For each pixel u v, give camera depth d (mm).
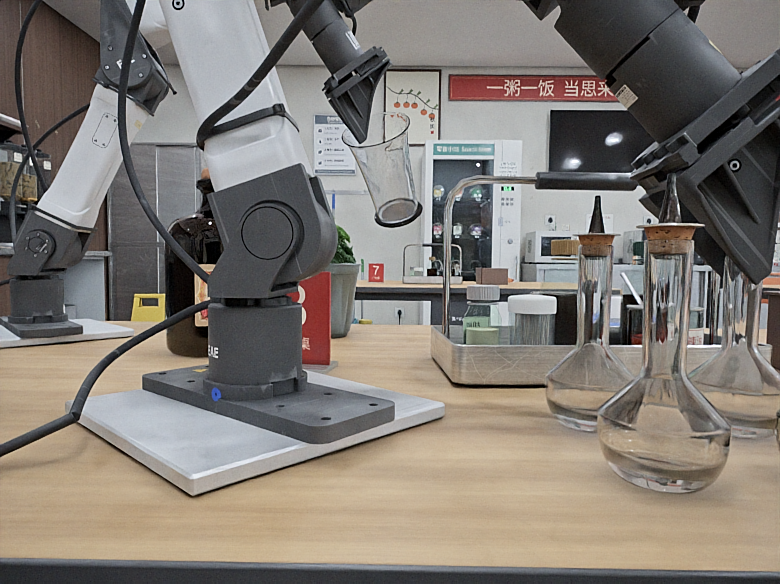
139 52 707
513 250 4181
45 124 3700
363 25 3987
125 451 300
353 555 202
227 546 208
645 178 356
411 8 3711
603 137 4730
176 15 341
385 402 341
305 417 306
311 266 343
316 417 306
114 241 4475
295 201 334
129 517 230
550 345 472
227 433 308
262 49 352
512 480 274
